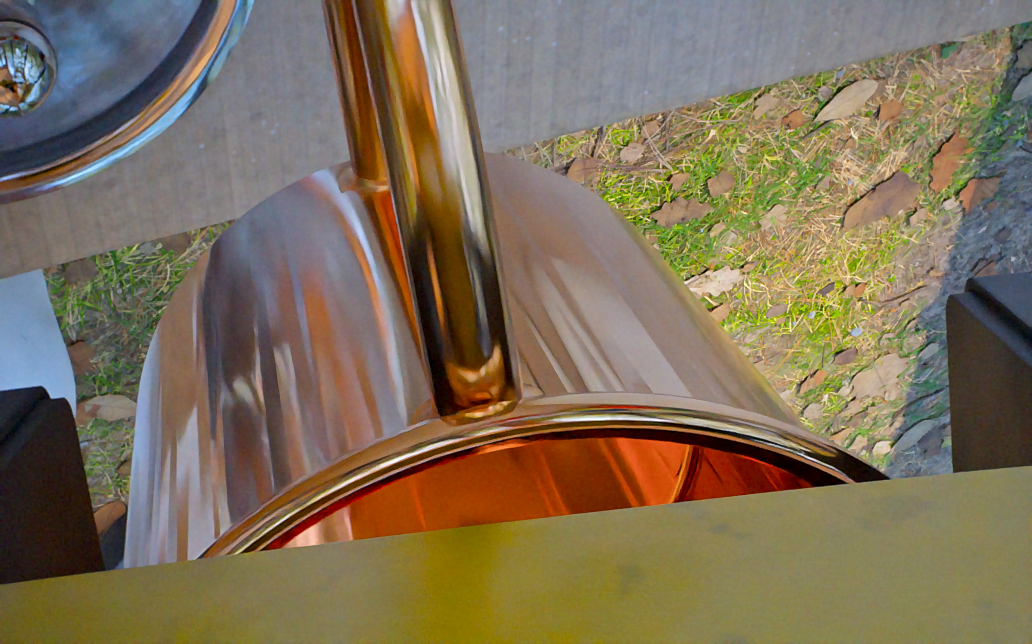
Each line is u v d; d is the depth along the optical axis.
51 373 1.194
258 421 0.166
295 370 0.171
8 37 0.235
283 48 0.365
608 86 0.412
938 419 2.351
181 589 0.094
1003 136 1.950
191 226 0.391
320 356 0.171
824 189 1.886
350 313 0.178
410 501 0.251
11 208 0.366
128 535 0.191
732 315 1.989
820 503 0.097
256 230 0.218
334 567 0.094
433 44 0.132
